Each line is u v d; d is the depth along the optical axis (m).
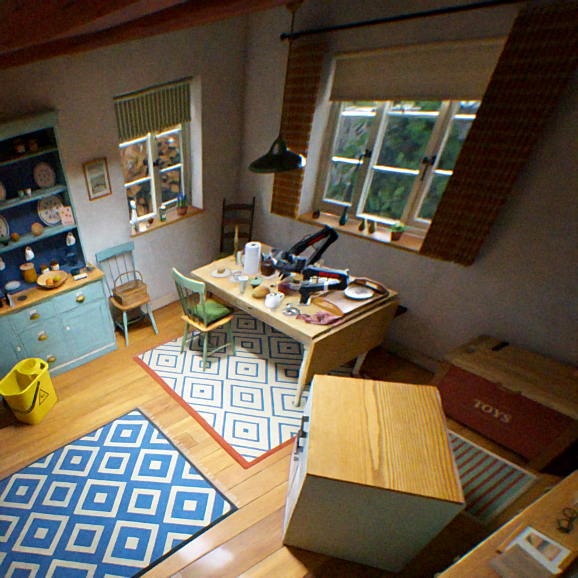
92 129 3.149
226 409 3.201
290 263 2.642
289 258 2.613
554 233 2.160
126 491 2.778
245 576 2.224
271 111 3.380
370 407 1.975
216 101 3.476
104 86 3.011
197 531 2.466
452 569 1.364
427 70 2.423
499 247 2.402
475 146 2.202
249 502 2.559
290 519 2.095
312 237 2.763
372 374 3.211
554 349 2.385
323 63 2.853
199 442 3.002
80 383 3.791
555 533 1.392
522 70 1.942
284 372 3.408
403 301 3.090
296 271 2.645
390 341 3.329
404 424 1.865
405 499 1.654
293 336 2.740
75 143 3.152
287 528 2.174
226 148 3.790
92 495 2.803
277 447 2.837
